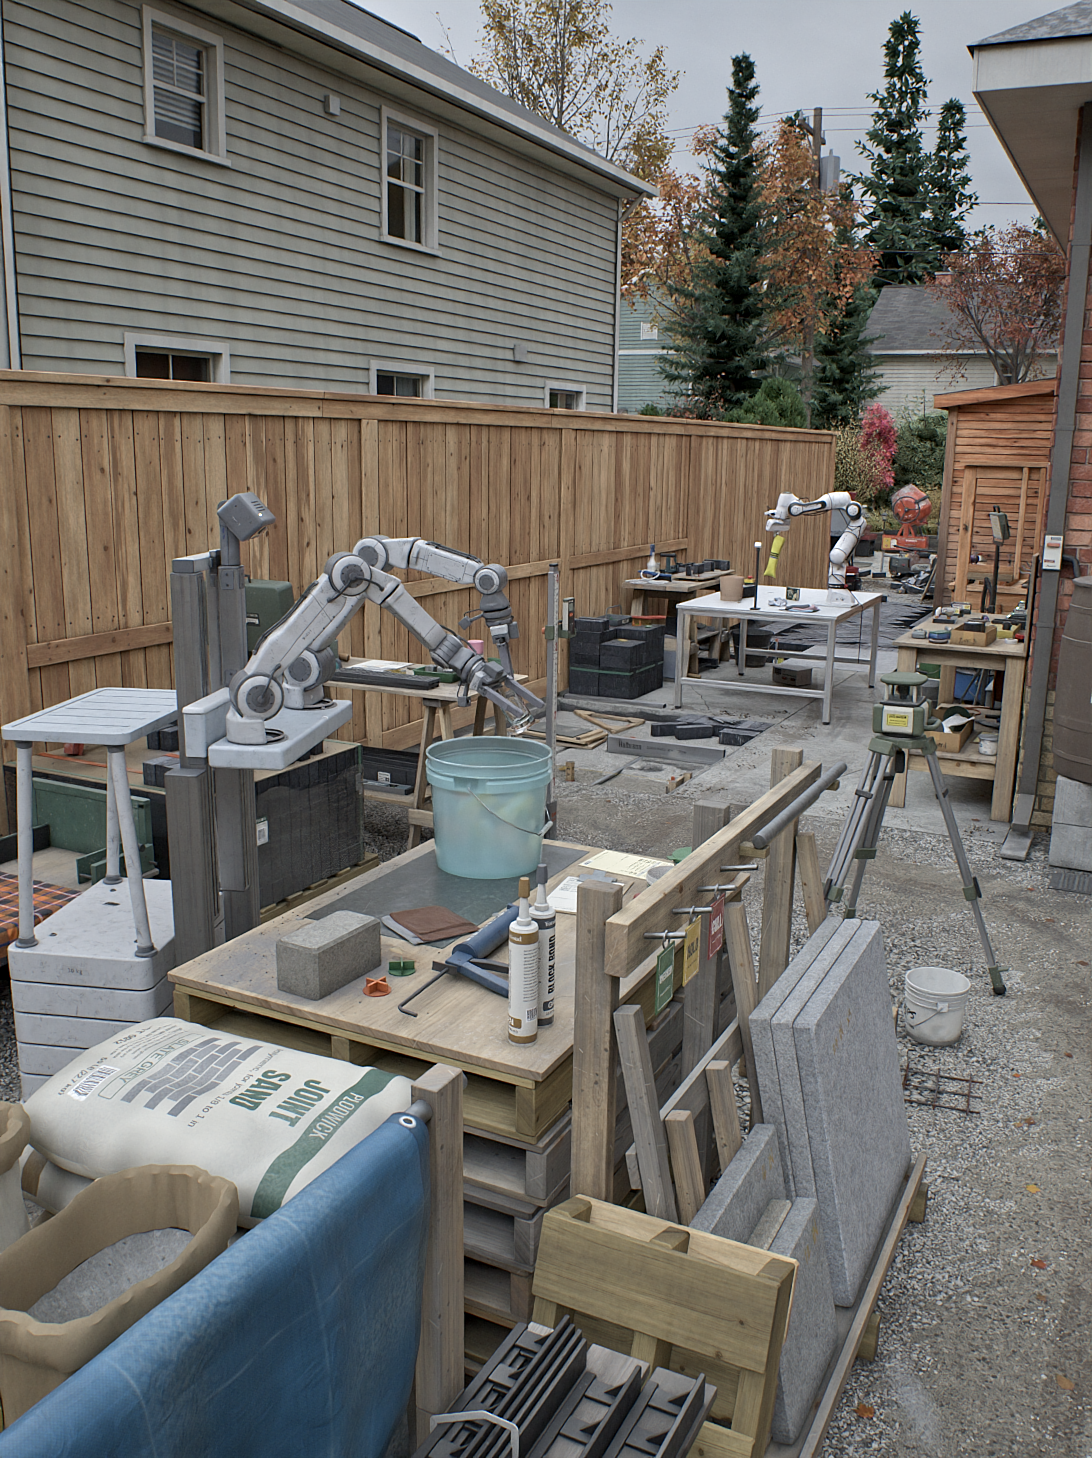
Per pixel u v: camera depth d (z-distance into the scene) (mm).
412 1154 1374
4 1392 1388
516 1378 1629
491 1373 1643
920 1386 2363
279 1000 2273
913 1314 2572
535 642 8582
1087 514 5588
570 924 2662
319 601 2667
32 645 4721
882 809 4379
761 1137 2287
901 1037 3829
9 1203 1731
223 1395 1122
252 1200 1691
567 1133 2153
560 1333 1672
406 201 13939
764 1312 1758
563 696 8979
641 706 8719
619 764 7439
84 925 2986
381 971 2407
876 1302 2610
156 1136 1797
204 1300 1100
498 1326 2321
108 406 4913
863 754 7429
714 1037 2459
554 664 5408
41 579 4740
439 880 2916
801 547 14432
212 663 2966
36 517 4683
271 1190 1692
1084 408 5498
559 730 7998
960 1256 2763
